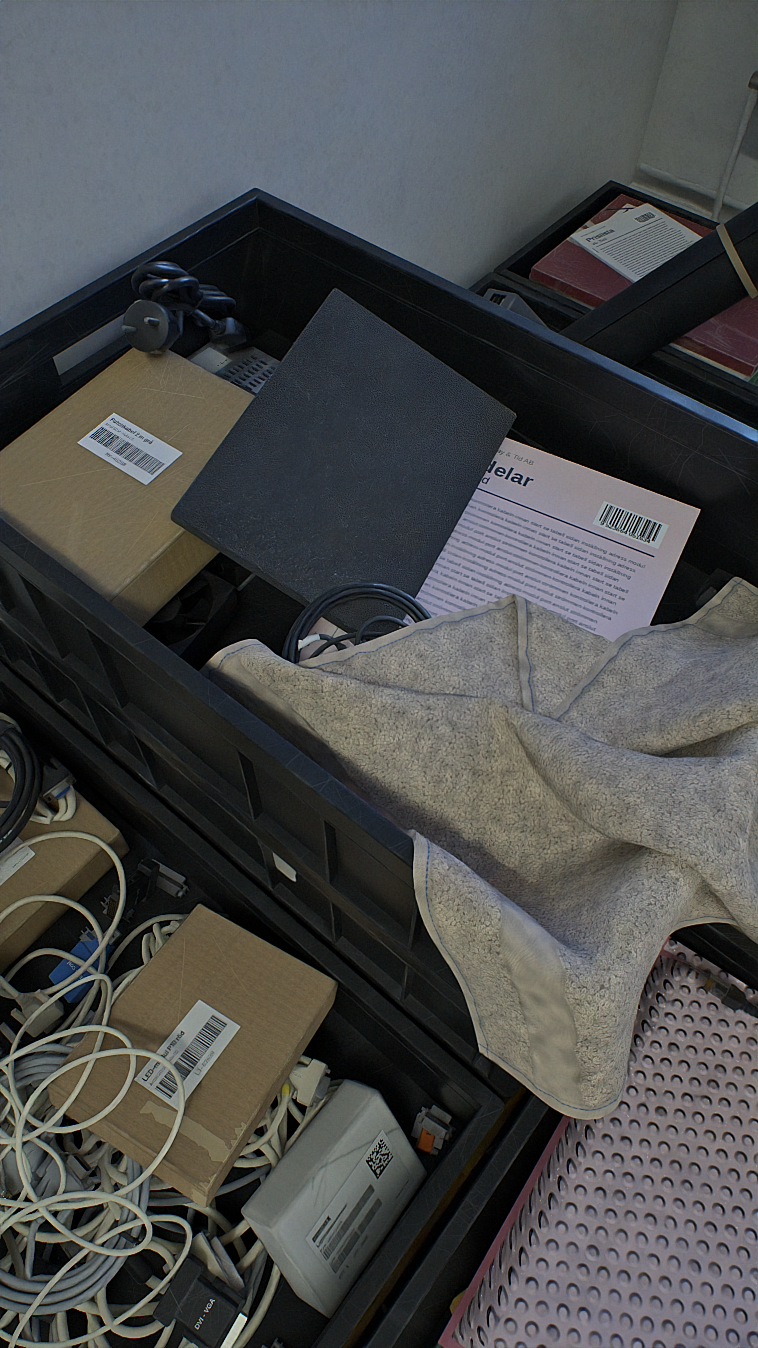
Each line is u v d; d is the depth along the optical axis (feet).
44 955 2.645
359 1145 2.124
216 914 2.294
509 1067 1.499
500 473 2.243
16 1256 2.031
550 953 1.321
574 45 3.632
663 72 4.343
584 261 3.856
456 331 2.339
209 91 2.384
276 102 2.584
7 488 2.018
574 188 4.318
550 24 3.423
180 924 2.260
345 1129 2.111
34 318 2.196
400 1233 1.895
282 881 2.283
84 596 1.715
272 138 2.647
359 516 2.034
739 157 4.366
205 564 2.080
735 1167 1.906
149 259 2.339
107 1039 1.999
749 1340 1.717
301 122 2.702
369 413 2.115
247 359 2.635
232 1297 1.973
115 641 1.716
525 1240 1.841
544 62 3.532
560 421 2.304
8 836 2.439
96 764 2.515
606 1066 1.348
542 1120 2.406
